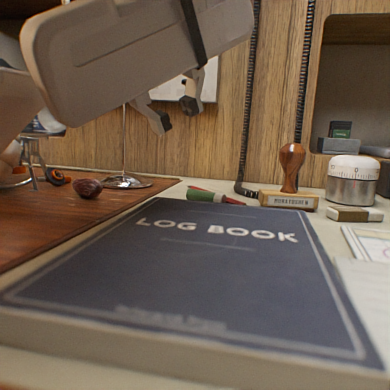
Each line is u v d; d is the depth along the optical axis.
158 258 0.175
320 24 0.487
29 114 0.276
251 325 0.119
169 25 0.257
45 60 0.211
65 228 0.265
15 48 0.702
